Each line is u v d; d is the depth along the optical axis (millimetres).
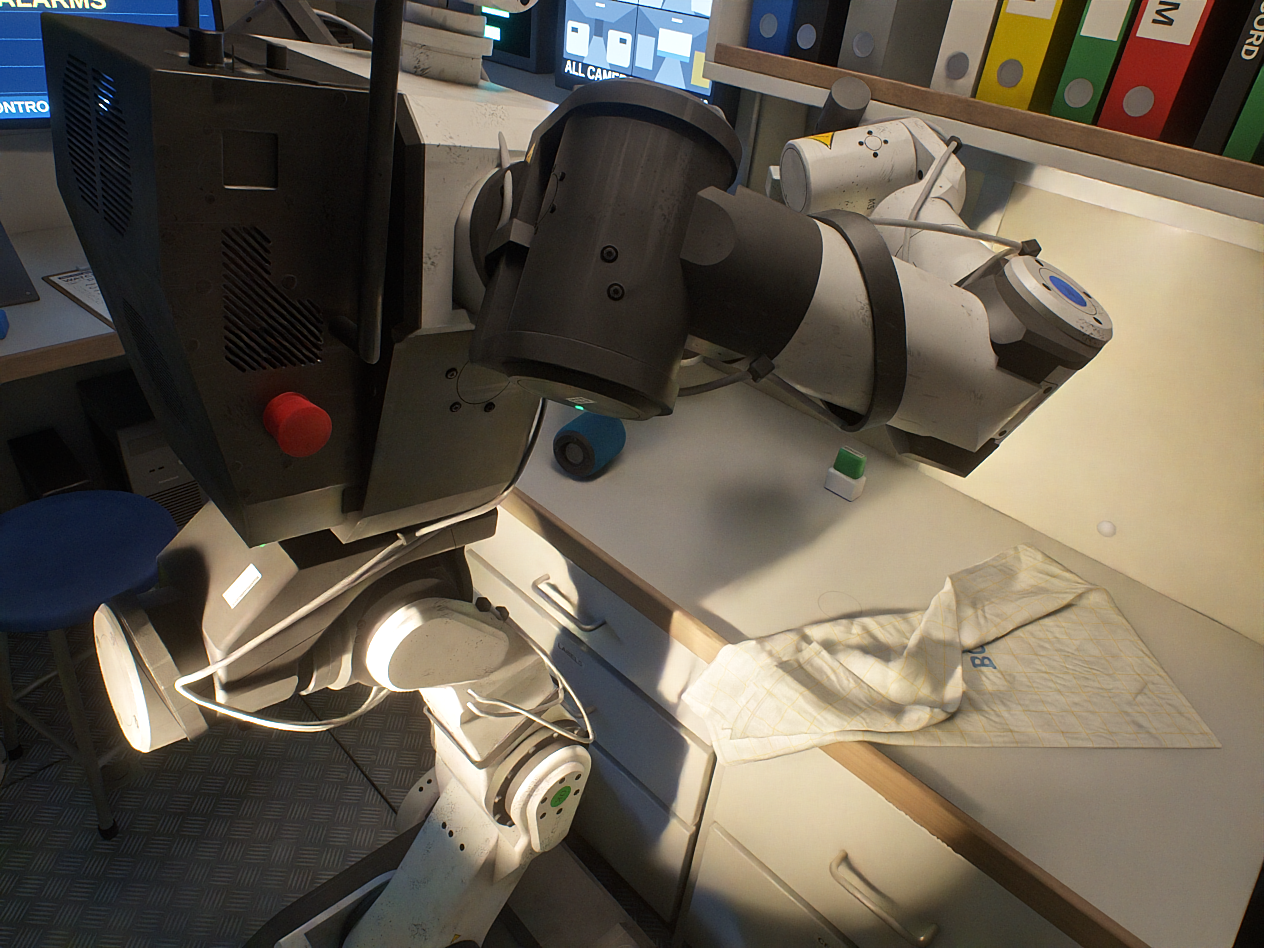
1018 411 533
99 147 438
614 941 1197
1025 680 957
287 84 402
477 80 554
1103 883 753
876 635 988
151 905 1375
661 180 392
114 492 1490
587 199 393
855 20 891
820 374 454
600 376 382
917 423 490
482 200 453
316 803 1563
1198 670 1002
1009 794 826
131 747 1619
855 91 704
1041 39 773
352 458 534
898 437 526
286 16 642
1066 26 781
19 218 1775
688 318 418
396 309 473
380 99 398
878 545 1150
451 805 1040
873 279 434
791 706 883
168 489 1964
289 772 1611
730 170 427
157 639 574
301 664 646
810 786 980
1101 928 714
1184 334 1002
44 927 1326
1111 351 1068
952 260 593
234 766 1609
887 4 861
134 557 1348
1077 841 788
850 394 469
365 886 1102
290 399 477
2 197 1736
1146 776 860
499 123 473
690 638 985
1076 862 769
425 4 523
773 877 1103
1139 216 991
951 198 648
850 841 962
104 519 1414
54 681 1729
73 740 1618
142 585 1325
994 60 808
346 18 2027
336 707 1751
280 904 1400
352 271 473
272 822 1521
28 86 1596
